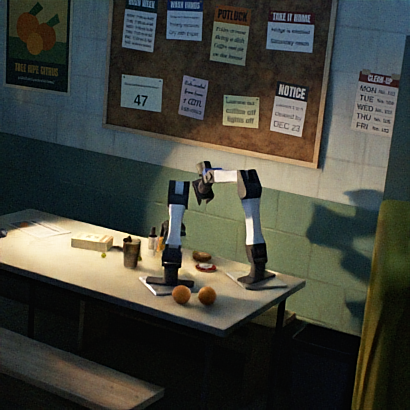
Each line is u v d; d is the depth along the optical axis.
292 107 4.099
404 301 2.300
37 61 4.848
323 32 3.959
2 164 5.120
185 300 3.335
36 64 4.856
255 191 3.686
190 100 4.375
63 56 4.750
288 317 4.157
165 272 3.515
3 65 4.980
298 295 4.276
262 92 4.167
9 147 5.068
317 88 4.021
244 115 4.236
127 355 4.630
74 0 4.649
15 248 3.850
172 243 3.538
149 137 4.559
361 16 3.871
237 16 4.162
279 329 3.833
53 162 4.920
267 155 4.204
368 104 3.923
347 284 4.133
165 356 4.663
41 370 3.351
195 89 4.350
